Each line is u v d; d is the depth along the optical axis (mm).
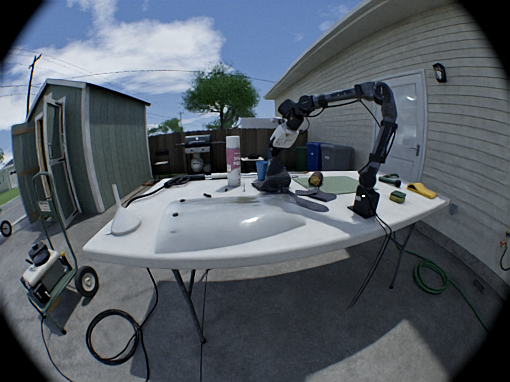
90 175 1674
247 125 4356
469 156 576
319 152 3035
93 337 367
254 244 356
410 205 491
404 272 854
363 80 1996
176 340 570
